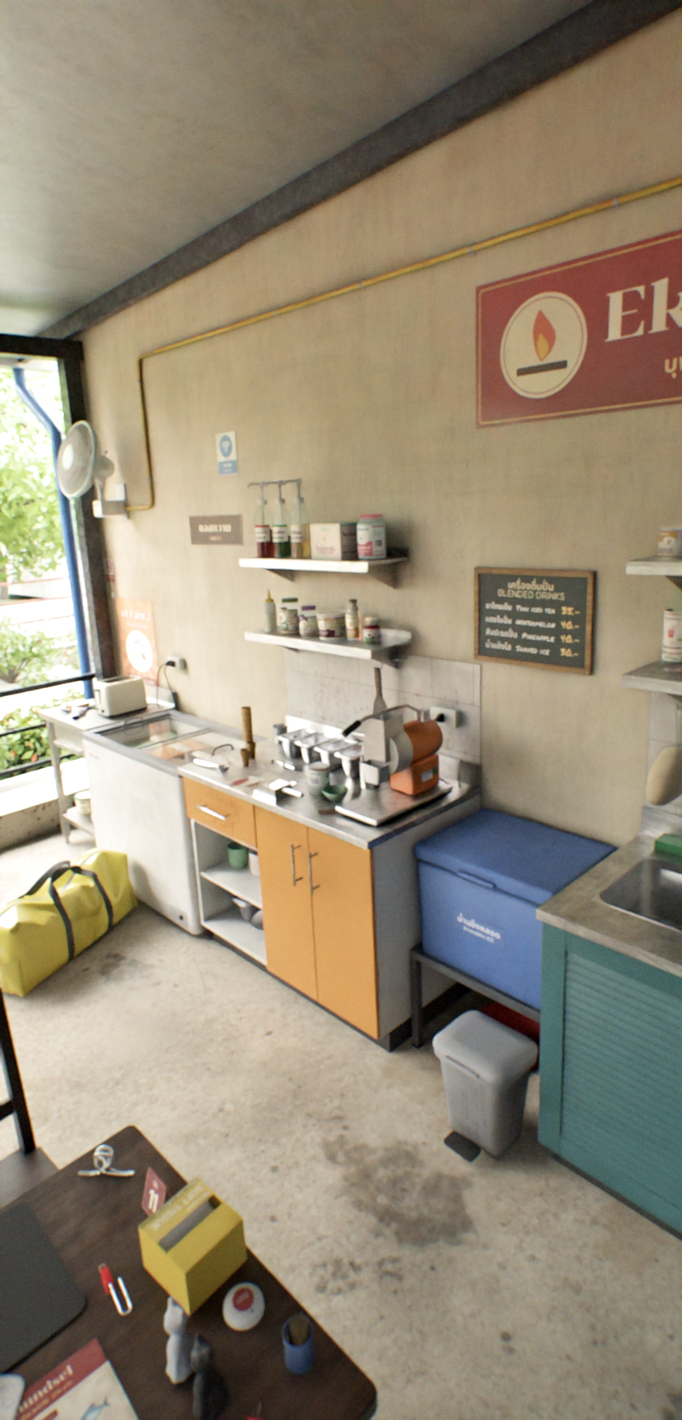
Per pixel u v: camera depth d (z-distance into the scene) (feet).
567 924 6.532
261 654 12.369
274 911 9.898
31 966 10.537
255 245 10.596
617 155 6.987
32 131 7.828
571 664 8.322
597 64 6.956
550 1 6.529
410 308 8.949
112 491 14.770
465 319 8.453
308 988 9.689
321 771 9.405
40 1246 4.286
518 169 7.682
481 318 8.299
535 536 8.365
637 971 6.208
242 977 10.725
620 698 8.027
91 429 13.435
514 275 7.937
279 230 10.212
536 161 7.534
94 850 12.451
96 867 11.960
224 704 13.438
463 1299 6.299
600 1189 7.230
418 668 9.964
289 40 6.741
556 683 8.543
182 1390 3.566
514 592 8.659
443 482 9.104
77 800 14.878
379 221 9.020
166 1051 9.334
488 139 7.847
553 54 6.885
